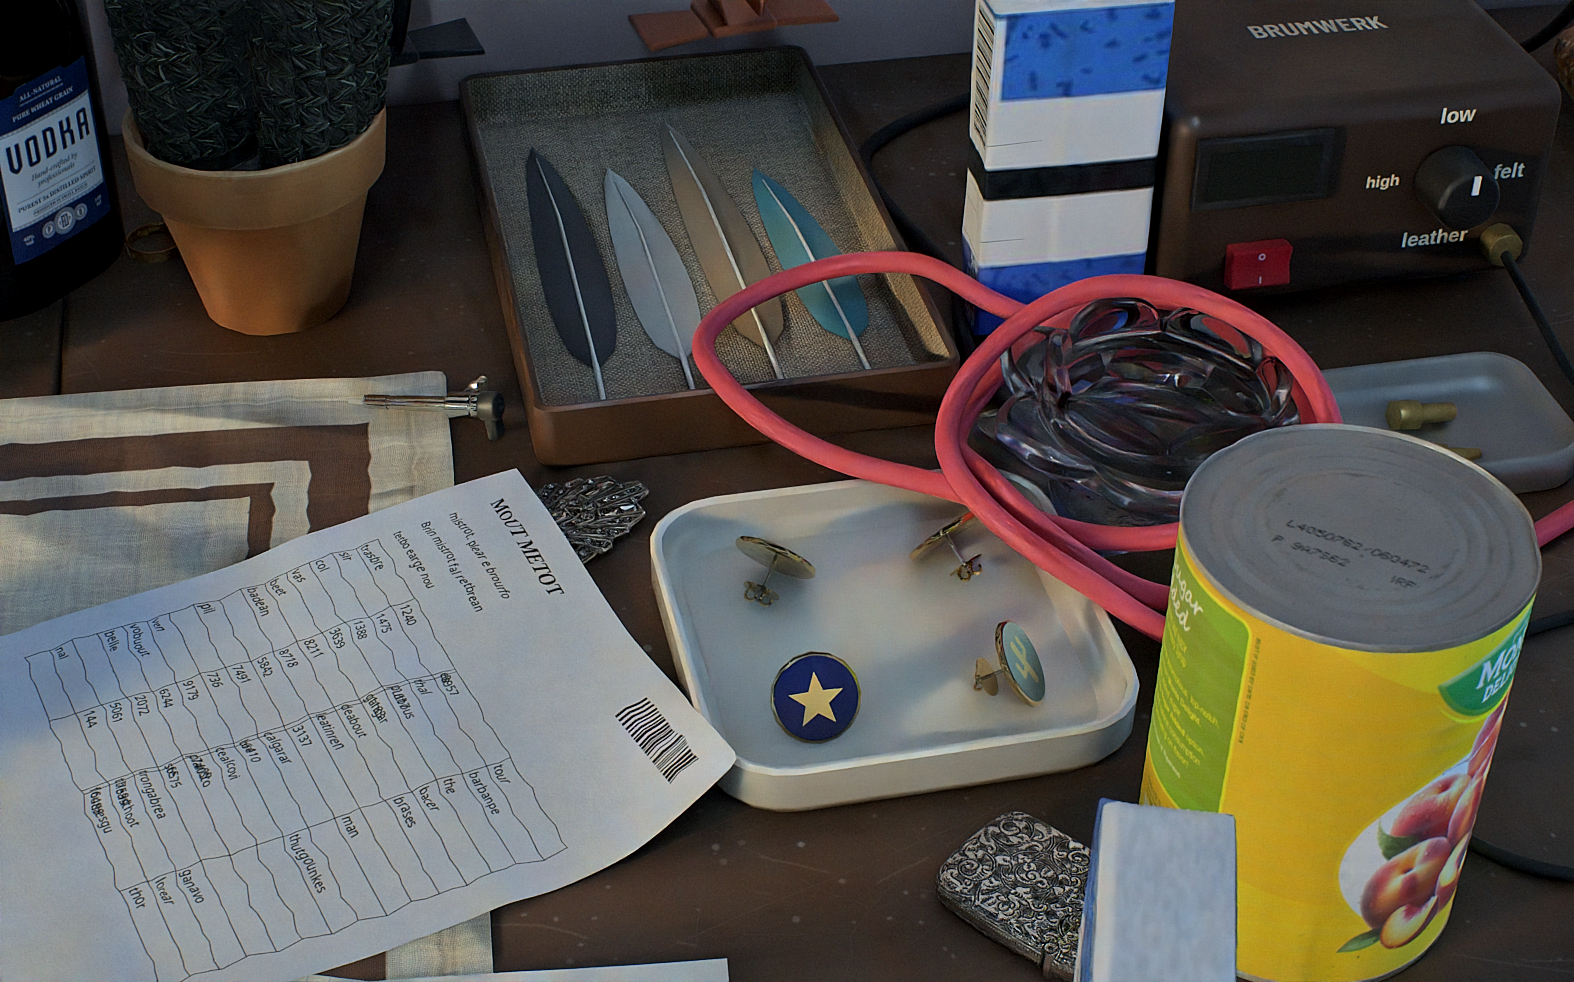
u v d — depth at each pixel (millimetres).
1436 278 757
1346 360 722
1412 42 730
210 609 623
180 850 552
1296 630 464
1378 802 485
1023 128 682
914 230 773
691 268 755
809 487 642
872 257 717
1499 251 732
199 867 547
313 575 630
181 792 567
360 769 575
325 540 641
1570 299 751
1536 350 727
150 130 689
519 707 594
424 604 621
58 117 715
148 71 677
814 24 873
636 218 777
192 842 554
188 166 696
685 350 714
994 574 632
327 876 546
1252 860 503
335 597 623
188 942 528
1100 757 574
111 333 732
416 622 616
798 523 646
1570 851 555
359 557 636
